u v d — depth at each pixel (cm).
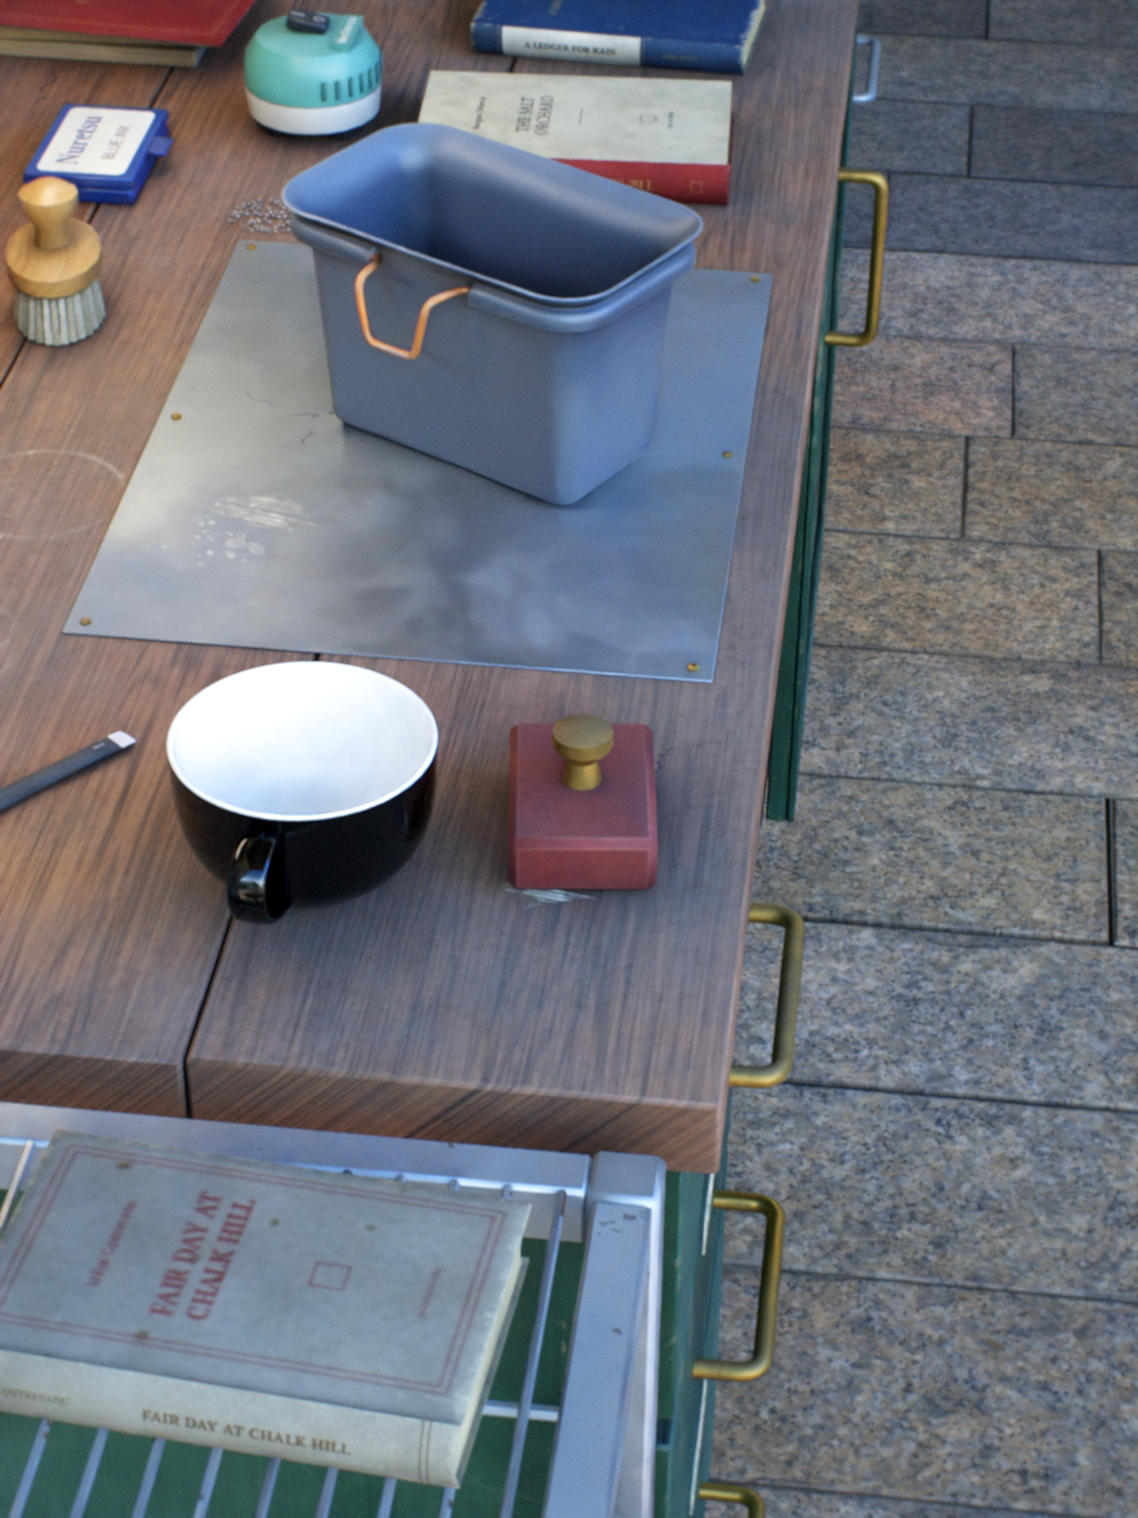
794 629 261.9
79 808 148.9
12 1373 117.2
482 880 144.7
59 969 139.4
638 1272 124.8
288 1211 123.2
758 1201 179.4
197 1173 124.9
